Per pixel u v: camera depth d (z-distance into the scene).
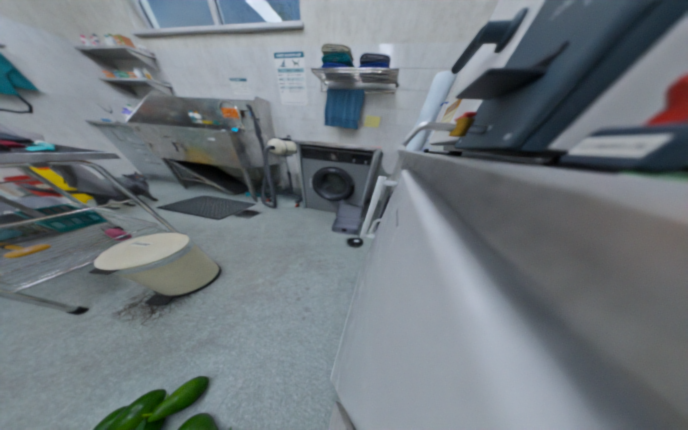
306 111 1.489
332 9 1.027
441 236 0.103
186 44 1.366
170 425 0.400
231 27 1.189
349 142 1.589
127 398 0.433
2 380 0.443
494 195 0.067
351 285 0.846
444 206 0.157
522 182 0.056
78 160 0.519
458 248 0.089
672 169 0.090
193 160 1.556
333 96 1.269
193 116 1.751
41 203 1.044
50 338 0.535
